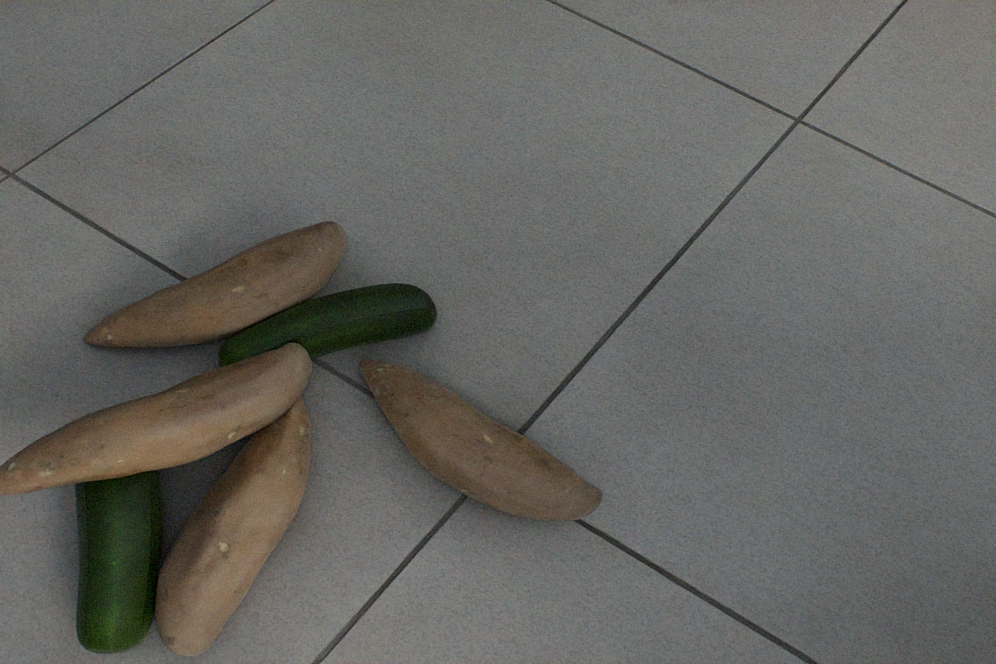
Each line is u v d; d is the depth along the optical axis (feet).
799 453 1.772
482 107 2.147
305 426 1.630
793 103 2.243
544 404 1.781
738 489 1.723
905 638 1.610
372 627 1.541
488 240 1.958
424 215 1.977
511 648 1.543
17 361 1.724
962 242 2.071
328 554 1.595
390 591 1.573
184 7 2.224
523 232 1.977
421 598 1.572
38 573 1.537
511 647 1.544
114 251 1.863
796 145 2.174
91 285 1.819
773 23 2.382
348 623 1.545
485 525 1.646
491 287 1.900
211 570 1.399
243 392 1.492
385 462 1.689
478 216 1.988
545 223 1.994
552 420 1.761
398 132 2.086
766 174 2.121
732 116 2.203
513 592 1.590
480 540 1.631
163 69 2.119
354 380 1.767
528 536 1.643
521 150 2.092
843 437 1.797
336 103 2.114
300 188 1.983
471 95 2.163
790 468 1.754
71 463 1.369
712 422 1.789
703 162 2.122
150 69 2.116
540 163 2.078
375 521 1.632
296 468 1.543
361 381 1.766
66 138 2.001
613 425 1.767
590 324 1.876
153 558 1.472
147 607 1.445
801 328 1.916
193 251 1.880
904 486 1.756
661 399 1.804
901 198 2.120
